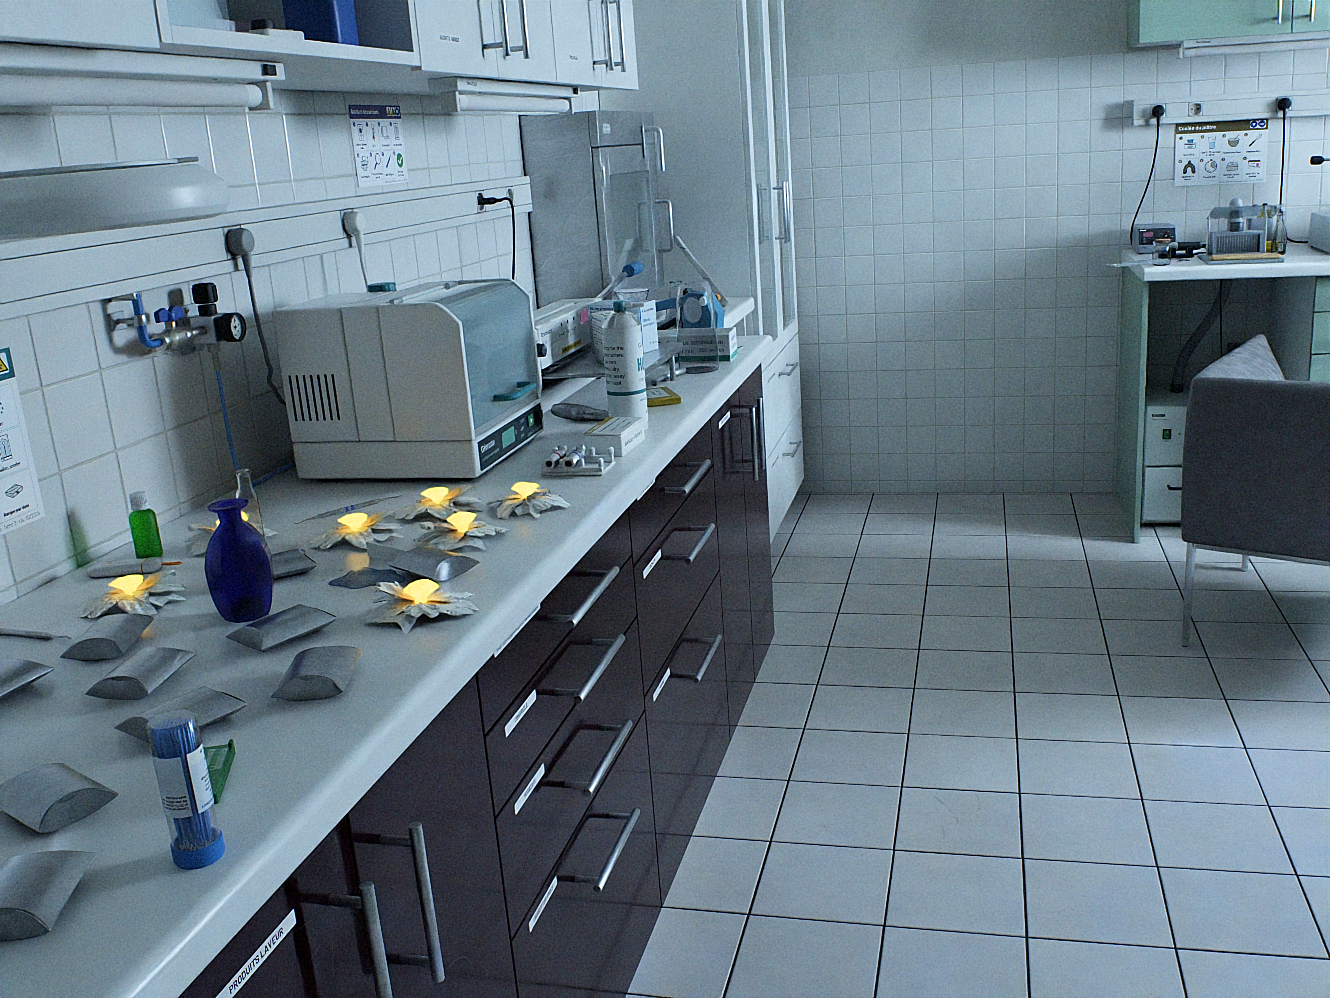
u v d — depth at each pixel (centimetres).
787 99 425.4
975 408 455.7
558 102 252.4
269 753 100.2
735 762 276.8
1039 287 437.7
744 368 259.7
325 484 185.1
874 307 454.2
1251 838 232.2
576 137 299.3
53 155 148.7
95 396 156.5
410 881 114.5
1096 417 445.8
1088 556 389.1
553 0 227.6
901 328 453.9
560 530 154.1
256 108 149.6
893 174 438.7
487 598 132.2
